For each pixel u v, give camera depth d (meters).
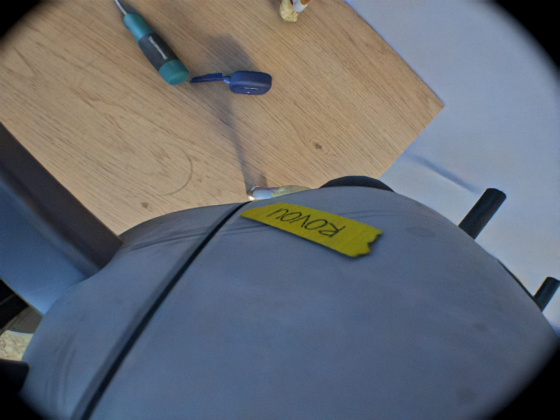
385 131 0.357
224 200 0.318
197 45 0.291
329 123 0.338
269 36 0.308
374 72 0.345
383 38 0.344
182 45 0.287
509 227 0.523
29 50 0.249
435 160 0.509
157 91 0.287
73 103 0.268
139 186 0.294
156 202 0.300
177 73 0.263
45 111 0.262
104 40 0.267
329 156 0.343
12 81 0.249
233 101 0.308
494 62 0.271
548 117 0.277
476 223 0.339
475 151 0.417
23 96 0.255
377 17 0.319
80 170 0.278
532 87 0.262
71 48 0.260
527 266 0.595
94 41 0.265
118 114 0.281
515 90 0.282
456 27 0.265
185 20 0.284
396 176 0.666
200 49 0.292
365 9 0.319
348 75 0.337
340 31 0.328
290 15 0.283
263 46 0.308
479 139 0.389
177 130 0.297
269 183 0.328
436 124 0.425
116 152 0.285
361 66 0.339
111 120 0.280
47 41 0.252
